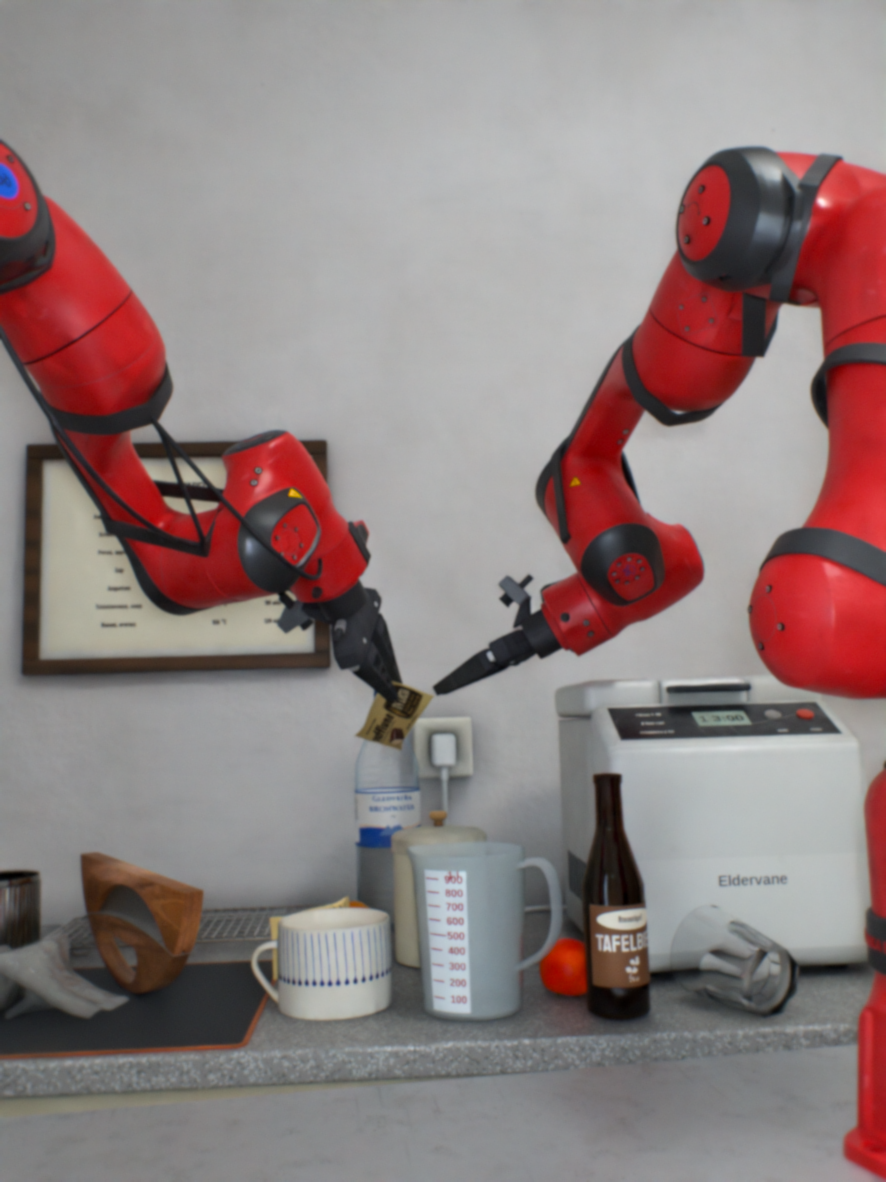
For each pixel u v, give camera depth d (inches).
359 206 61.72
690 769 41.02
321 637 57.65
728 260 29.30
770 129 63.72
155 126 61.69
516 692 58.53
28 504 57.75
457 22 63.55
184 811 56.77
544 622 45.50
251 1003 38.34
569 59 63.62
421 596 58.94
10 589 57.80
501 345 61.08
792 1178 23.29
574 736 48.08
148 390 33.56
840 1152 24.58
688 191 30.41
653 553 41.71
